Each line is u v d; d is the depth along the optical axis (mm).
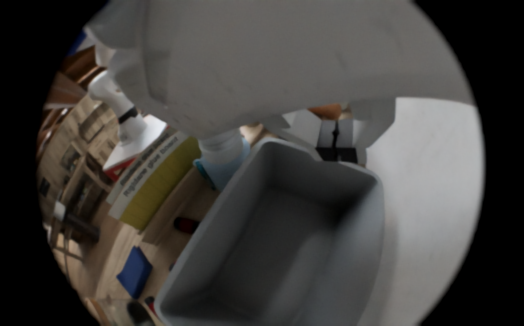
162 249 143
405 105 96
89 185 780
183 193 188
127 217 101
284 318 80
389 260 63
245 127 308
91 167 926
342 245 112
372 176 100
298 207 184
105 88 175
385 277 52
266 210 185
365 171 104
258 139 293
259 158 138
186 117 63
